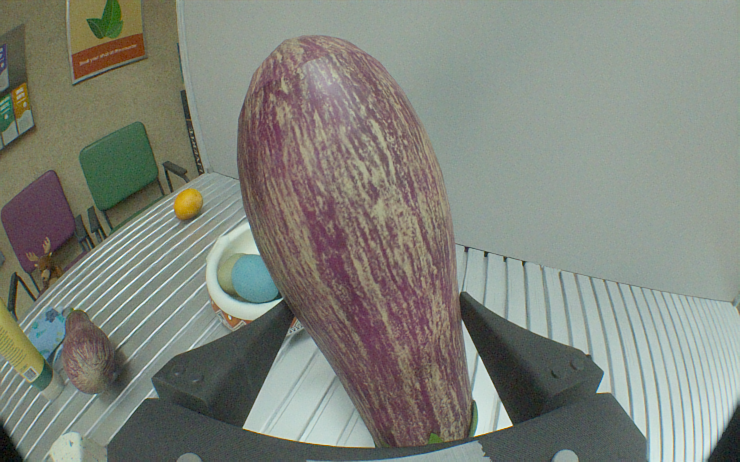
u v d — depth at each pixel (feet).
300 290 0.287
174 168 3.304
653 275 0.863
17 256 1.010
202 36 1.695
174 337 0.903
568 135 0.943
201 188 2.158
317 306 0.286
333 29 1.245
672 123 0.568
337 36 1.256
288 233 0.272
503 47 0.930
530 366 0.168
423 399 0.278
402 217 0.273
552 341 0.191
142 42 2.932
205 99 2.022
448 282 0.316
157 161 3.934
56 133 1.812
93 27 1.908
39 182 1.523
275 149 0.269
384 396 0.285
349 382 0.312
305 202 0.262
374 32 1.164
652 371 0.487
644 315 0.771
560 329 0.908
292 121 0.266
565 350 0.169
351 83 0.280
